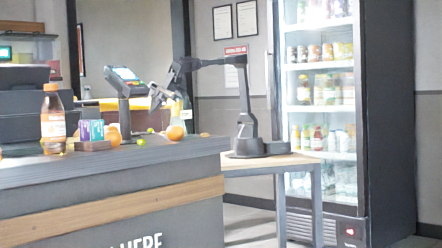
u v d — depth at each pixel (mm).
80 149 1609
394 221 3436
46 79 2140
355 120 3158
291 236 3574
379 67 3260
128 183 1655
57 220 1468
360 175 3163
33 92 2050
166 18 5401
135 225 1677
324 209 3365
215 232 1933
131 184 1663
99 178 1580
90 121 1590
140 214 1671
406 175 3548
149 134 2049
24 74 2065
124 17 5905
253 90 4653
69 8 4146
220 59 2178
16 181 1348
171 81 2030
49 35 3923
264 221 4268
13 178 1342
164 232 1762
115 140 1687
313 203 2182
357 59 3117
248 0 4595
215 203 1930
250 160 2200
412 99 3593
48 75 2139
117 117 6154
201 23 5047
